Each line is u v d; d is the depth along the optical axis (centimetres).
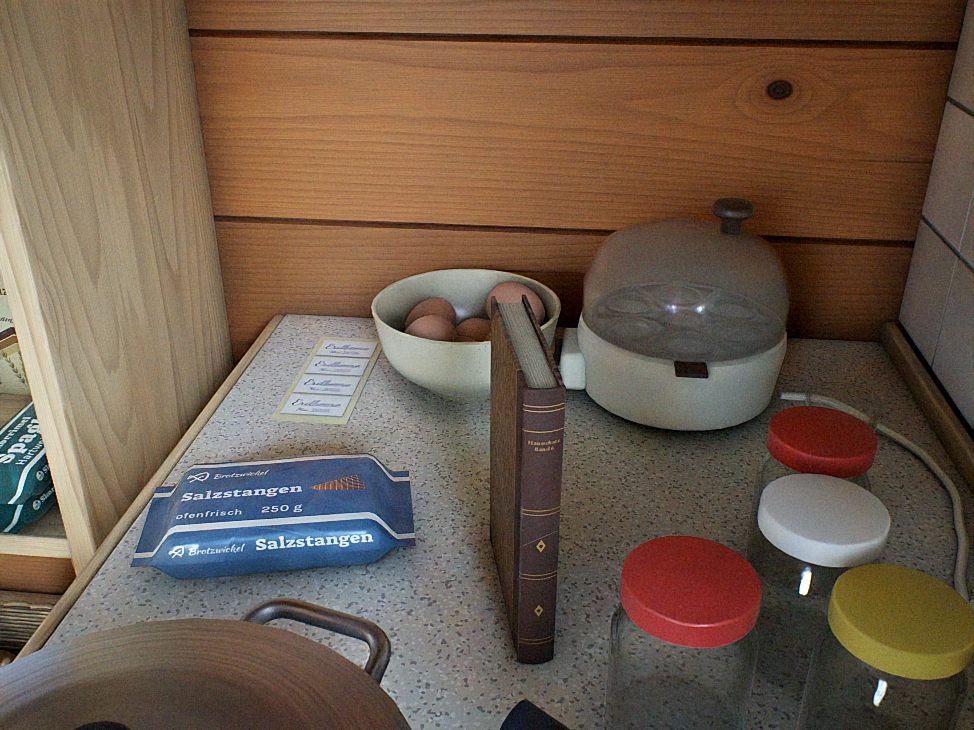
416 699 50.9
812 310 90.2
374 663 38.5
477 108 85.0
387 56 83.8
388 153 87.9
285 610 41.2
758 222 86.9
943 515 65.7
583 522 64.9
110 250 72.4
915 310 84.5
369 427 76.2
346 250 92.8
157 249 80.4
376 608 57.2
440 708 50.3
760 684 51.8
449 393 77.5
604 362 74.3
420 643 54.6
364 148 87.9
